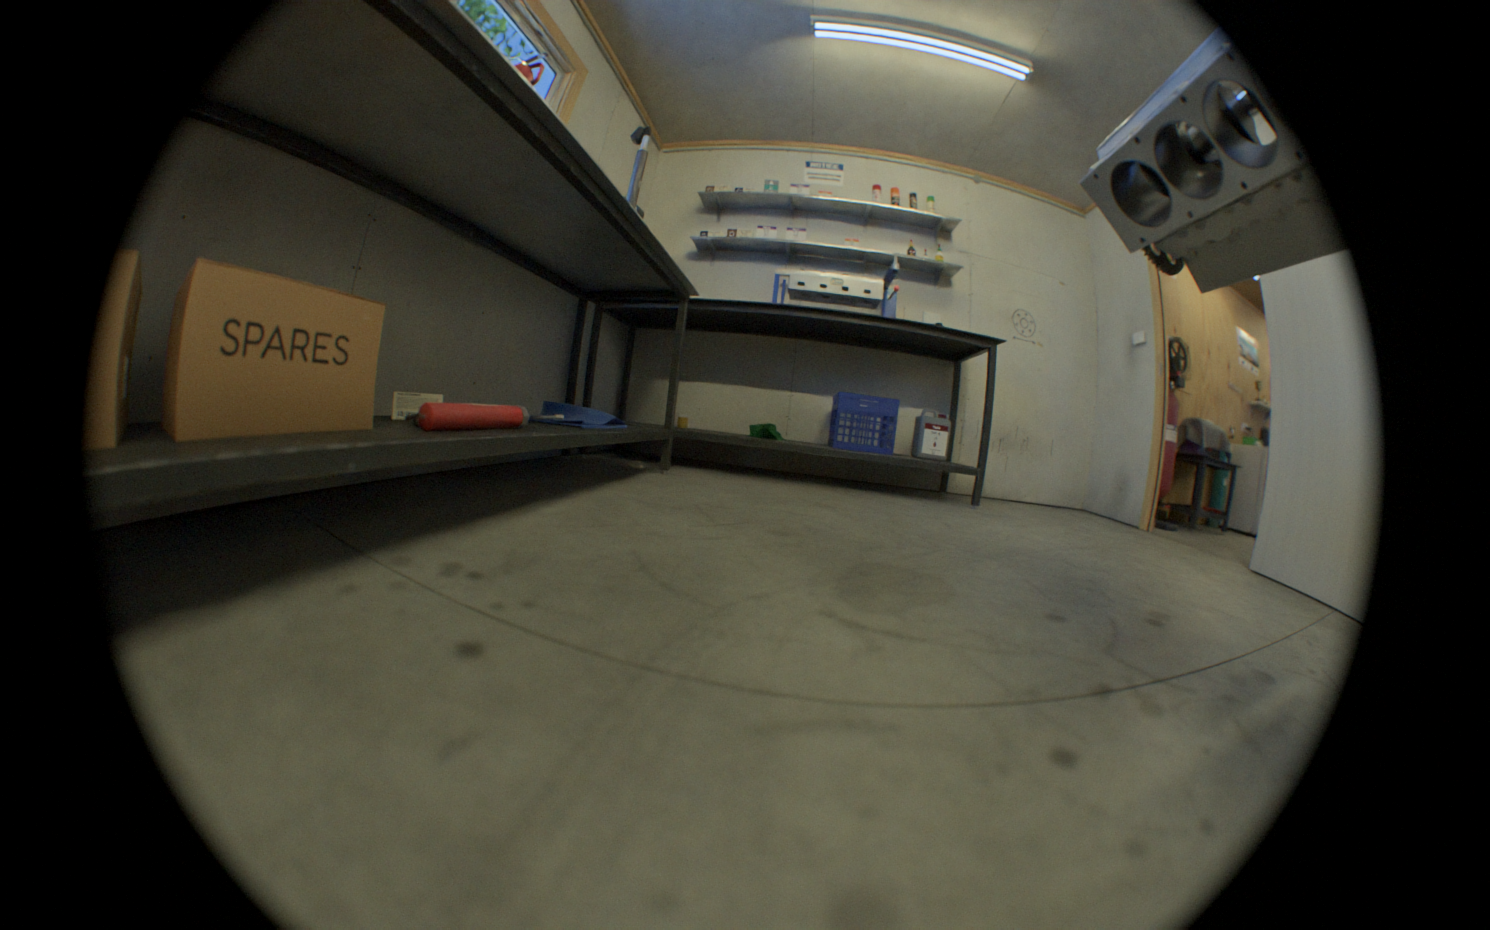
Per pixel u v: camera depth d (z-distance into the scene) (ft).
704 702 1.199
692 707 1.165
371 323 1.617
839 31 3.919
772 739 1.040
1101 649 1.410
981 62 3.558
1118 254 5.584
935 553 3.268
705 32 4.368
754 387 8.367
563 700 1.077
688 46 4.742
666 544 2.870
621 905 0.435
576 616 1.643
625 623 1.665
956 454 7.778
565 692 1.119
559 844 0.555
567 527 2.914
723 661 1.471
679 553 2.712
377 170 1.932
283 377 1.082
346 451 1.222
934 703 1.207
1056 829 0.512
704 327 8.149
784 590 2.265
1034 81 3.547
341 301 1.356
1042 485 7.455
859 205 7.133
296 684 0.615
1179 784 0.407
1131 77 2.080
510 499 3.439
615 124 5.930
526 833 0.556
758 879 0.542
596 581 2.055
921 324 5.852
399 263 2.808
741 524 3.716
